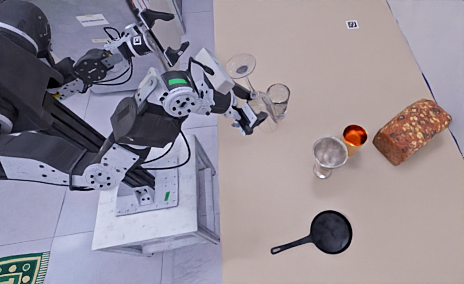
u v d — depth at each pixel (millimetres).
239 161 916
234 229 813
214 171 1637
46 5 1315
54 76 610
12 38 546
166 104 406
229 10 1273
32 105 540
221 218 828
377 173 900
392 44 1179
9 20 557
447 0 922
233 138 956
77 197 1599
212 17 2338
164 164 1184
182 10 2377
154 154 1217
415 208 848
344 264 772
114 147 444
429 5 1021
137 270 1423
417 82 1082
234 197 859
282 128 977
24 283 1396
